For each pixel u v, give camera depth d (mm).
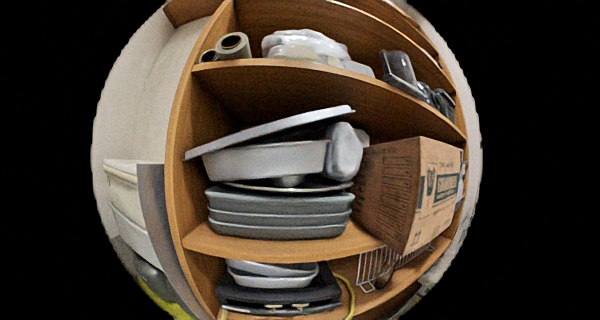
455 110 398
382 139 723
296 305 238
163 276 335
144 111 619
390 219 214
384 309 288
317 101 368
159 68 635
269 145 253
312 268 333
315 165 280
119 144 456
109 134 331
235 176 269
